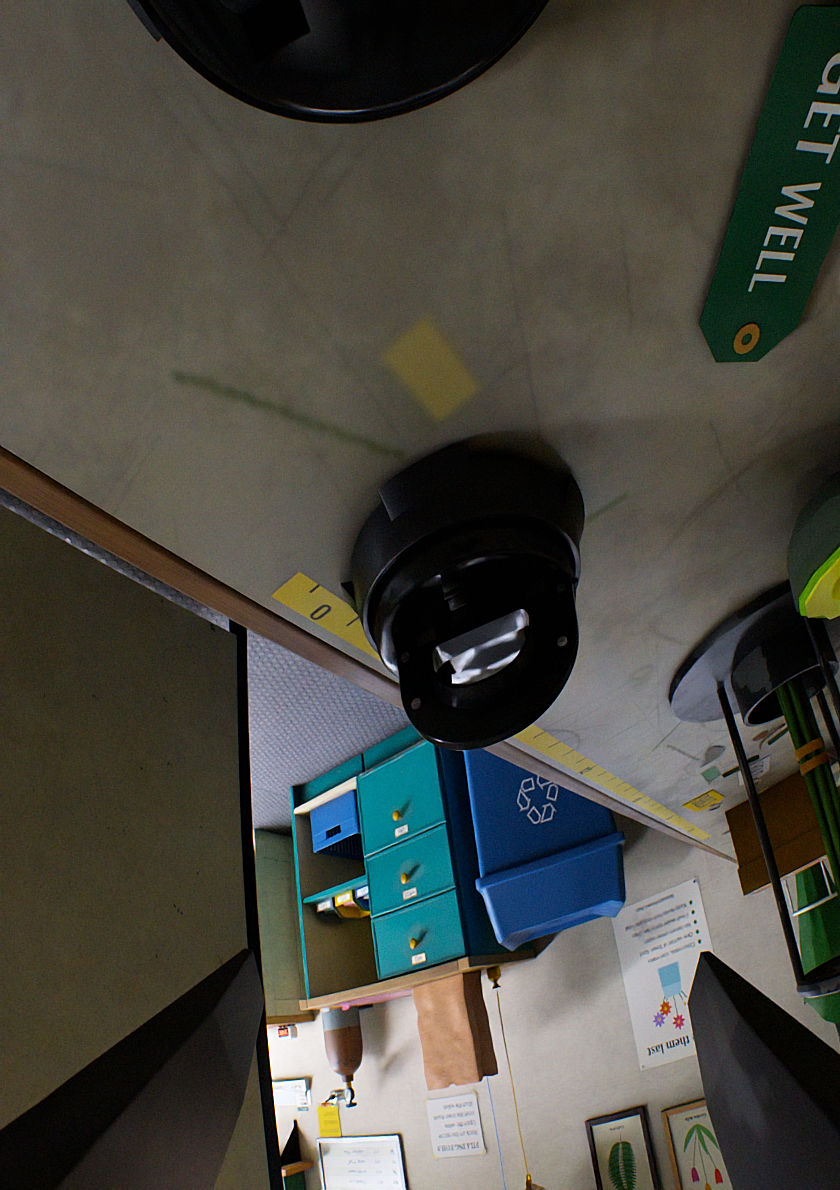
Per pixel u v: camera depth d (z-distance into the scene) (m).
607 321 0.158
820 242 0.142
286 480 0.179
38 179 0.098
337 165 0.115
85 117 0.093
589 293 0.150
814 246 0.143
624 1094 2.099
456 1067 2.074
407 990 2.395
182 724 1.364
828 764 0.316
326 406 0.162
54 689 1.089
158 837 1.194
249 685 2.127
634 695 0.363
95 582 1.268
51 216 0.104
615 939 2.331
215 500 0.178
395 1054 2.755
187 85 0.095
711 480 0.220
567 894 1.832
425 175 0.120
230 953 1.239
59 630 1.143
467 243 0.134
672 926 2.208
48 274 0.113
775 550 0.270
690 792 0.611
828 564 0.211
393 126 0.111
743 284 0.151
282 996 2.992
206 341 0.138
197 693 1.439
